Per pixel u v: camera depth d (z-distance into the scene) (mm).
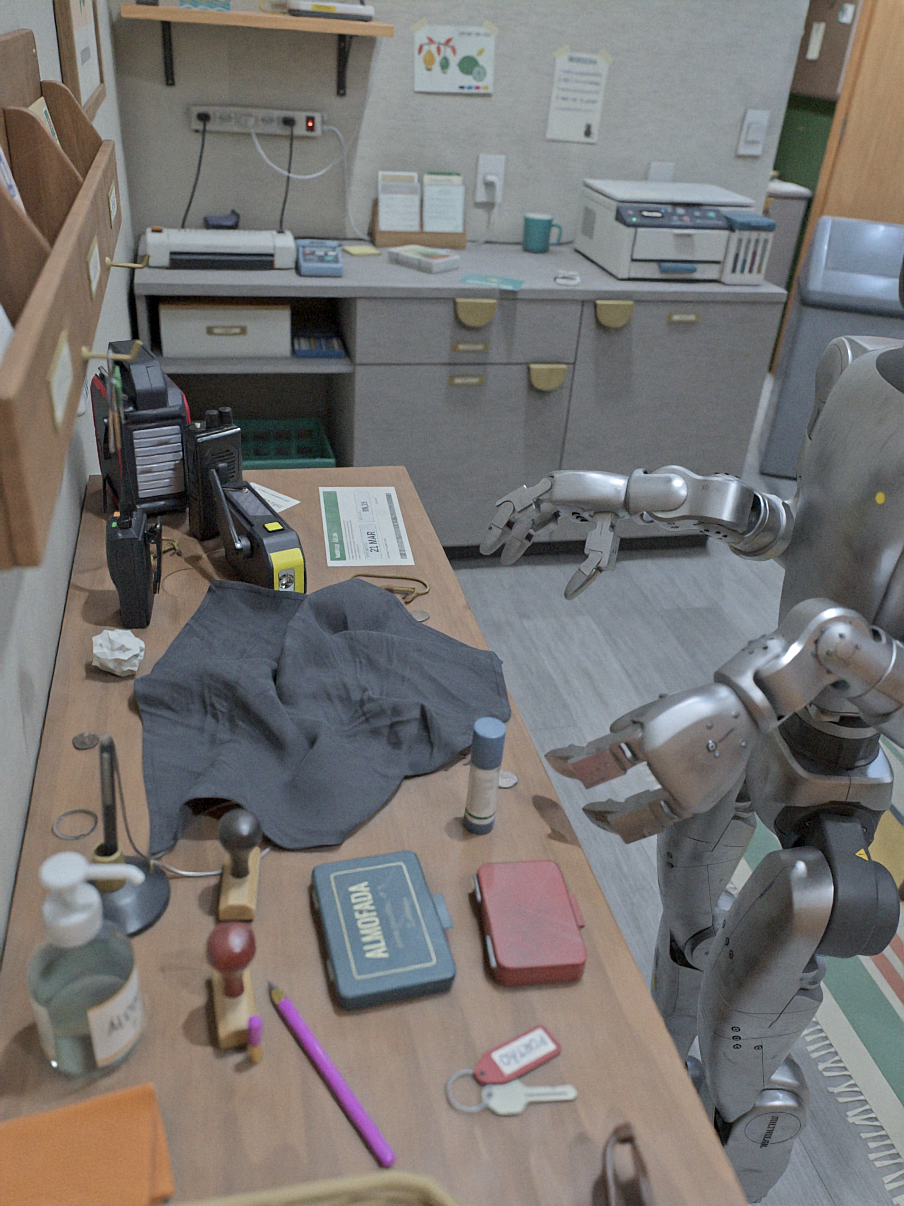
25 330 475
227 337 2351
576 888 731
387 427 2478
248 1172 539
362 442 2484
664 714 716
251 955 587
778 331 4463
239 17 2183
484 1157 555
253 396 2846
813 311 3184
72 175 819
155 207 2548
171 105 2437
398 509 1249
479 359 2440
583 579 981
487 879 703
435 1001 639
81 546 1113
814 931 879
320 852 743
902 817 2007
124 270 2183
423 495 2602
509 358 2457
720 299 2502
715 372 2611
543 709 2238
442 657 946
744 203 2564
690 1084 602
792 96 4254
